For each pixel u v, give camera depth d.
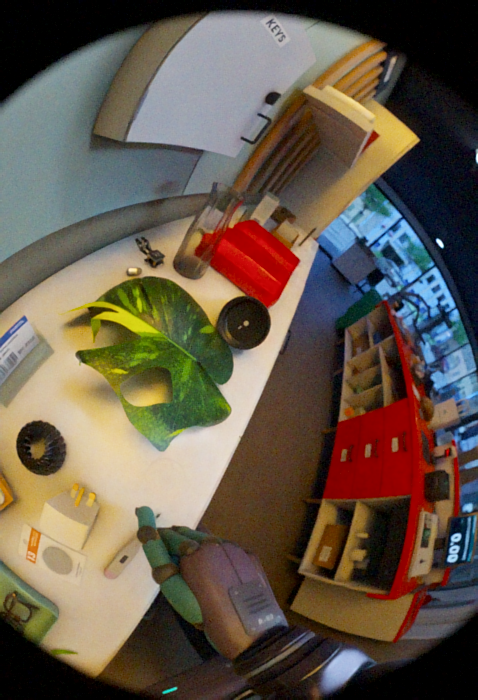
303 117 0.370
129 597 0.124
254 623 0.055
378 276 4.176
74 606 0.070
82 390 0.232
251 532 1.023
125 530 0.180
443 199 1.187
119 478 0.211
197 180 0.396
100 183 0.197
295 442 1.516
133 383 0.277
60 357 0.229
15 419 0.160
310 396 1.839
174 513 0.223
